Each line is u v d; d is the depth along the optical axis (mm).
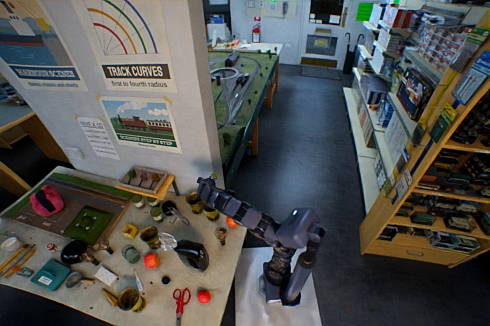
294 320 930
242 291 1040
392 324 1403
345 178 2463
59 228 1132
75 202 1269
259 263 1145
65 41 814
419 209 1502
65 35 795
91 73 897
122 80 886
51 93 1045
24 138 3214
